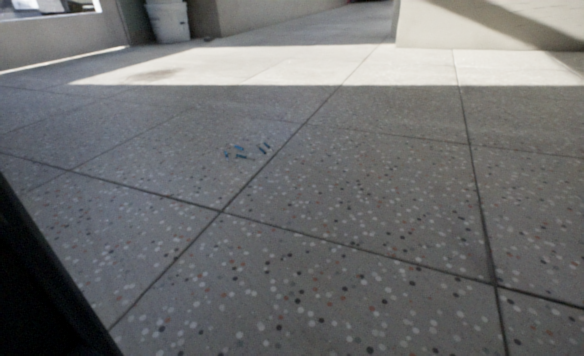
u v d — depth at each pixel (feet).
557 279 0.981
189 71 3.846
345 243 1.165
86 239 1.248
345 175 1.580
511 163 1.603
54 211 1.423
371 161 1.692
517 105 2.321
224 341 0.856
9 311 0.433
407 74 3.253
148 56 4.955
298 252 1.132
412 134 1.965
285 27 7.753
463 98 2.513
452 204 1.338
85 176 1.690
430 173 1.560
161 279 1.053
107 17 5.495
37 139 2.179
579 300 0.915
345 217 1.295
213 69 3.898
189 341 0.861
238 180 1.582
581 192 1.365
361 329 0.869
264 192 1.481
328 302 0.948
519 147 1.750
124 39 5.880
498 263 1.047
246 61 4.242
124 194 1.520
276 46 5.240
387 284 0.995
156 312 0.944
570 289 0.948
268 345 0.841
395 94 2.685
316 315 0.912
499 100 2.433
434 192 1.419
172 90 3.135
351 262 1.080
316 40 5.631
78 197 1.515
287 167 1.677
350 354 0.811
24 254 0.405
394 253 1.111
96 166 1.785
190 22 6.578
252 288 1.005
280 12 8.728
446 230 1.201
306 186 1.509
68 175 1.708
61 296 0.461
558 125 1.981
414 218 1.270
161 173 1.680
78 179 1.665
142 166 1.759
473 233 1.180
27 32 4.442
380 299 0.949
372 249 1.133
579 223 1.196
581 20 3.649
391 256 1.101
